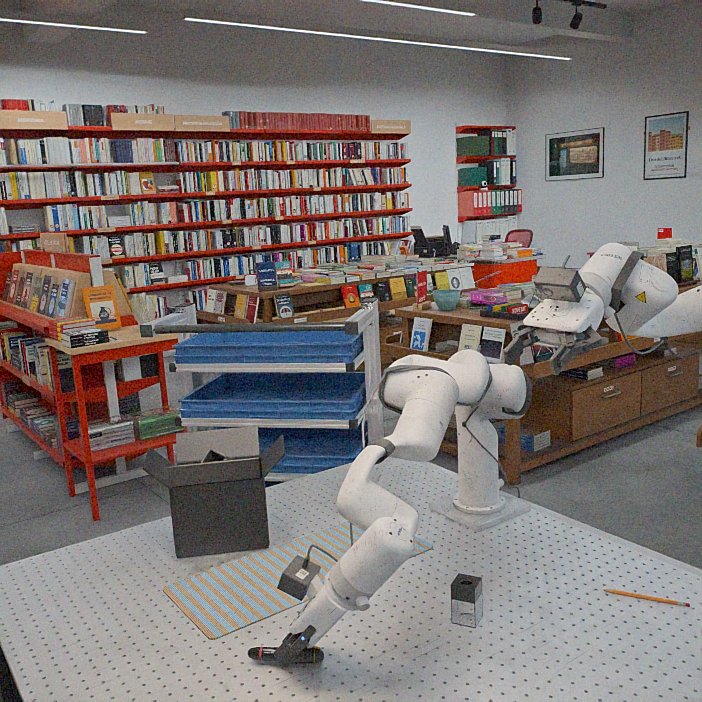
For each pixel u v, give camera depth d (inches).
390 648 49.39
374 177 352.22
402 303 244.22
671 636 49.01
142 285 288.64
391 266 261.97
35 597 58.56
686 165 331.25
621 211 361.64
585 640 49.09
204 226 311.04
